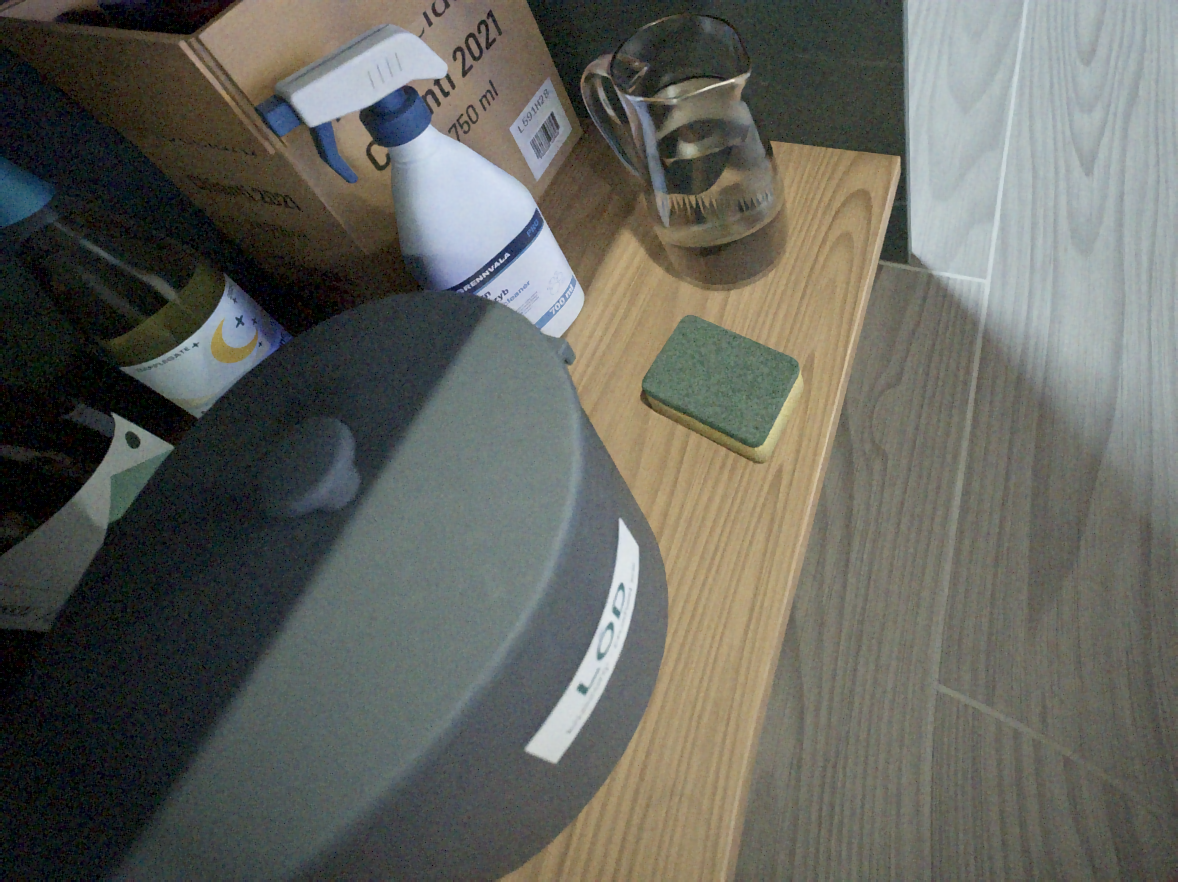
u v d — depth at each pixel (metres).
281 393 0.354
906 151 0.650
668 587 0.446
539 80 0.684
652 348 0.565
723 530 0.462
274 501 0.280
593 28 0.681
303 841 0.241
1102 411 0.620
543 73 0.689
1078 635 0.520
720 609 0.432
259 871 0.241
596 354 0.572
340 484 0.287
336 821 0.241
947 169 0.839
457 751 0.266
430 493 0.301
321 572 0.286
